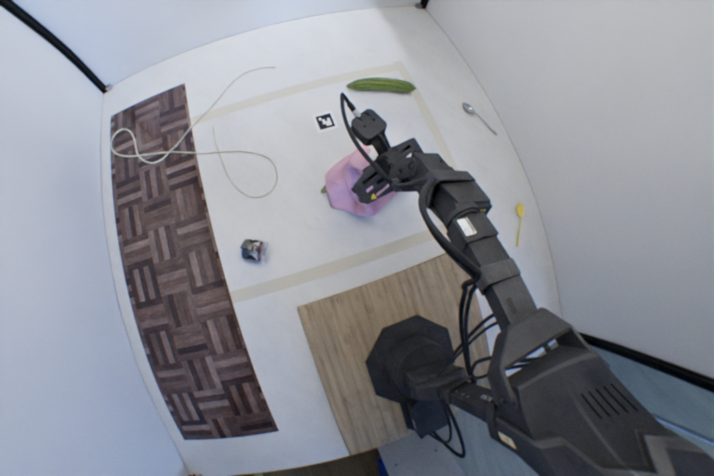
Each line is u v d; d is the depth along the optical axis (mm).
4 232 295
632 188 352
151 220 617
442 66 721
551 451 123
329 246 608
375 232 615
